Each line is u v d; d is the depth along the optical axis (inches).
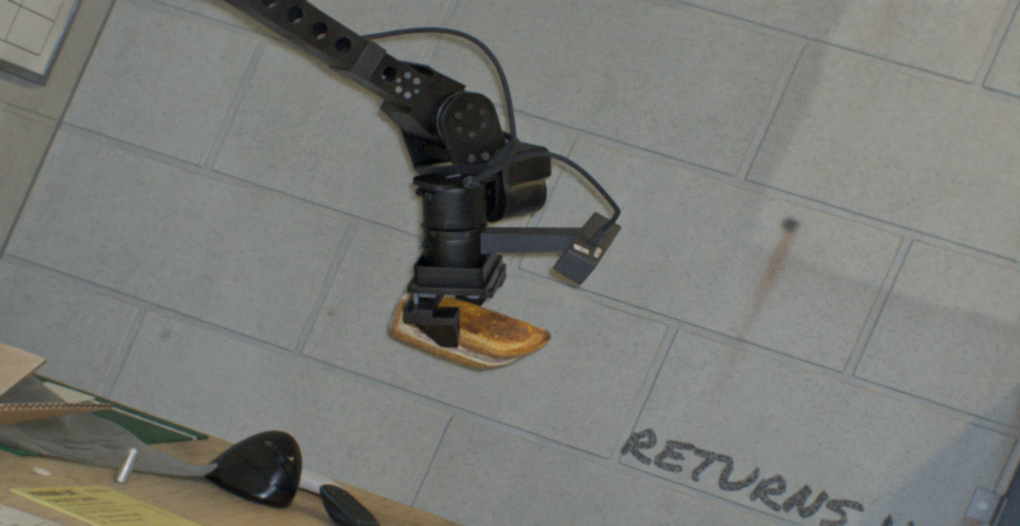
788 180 76.31
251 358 80.15
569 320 77.56
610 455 76.74
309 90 80.75
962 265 74.61
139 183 81.89
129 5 82.76
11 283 82.68
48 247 82.47
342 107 80.38
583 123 78.21
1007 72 74.95
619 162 77.76
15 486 54.48
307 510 67.48
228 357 80.36
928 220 75.06
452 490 77.89
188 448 73.30
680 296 76.75
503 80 57.91
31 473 57.33
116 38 82.74
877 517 74.40
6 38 74.55
